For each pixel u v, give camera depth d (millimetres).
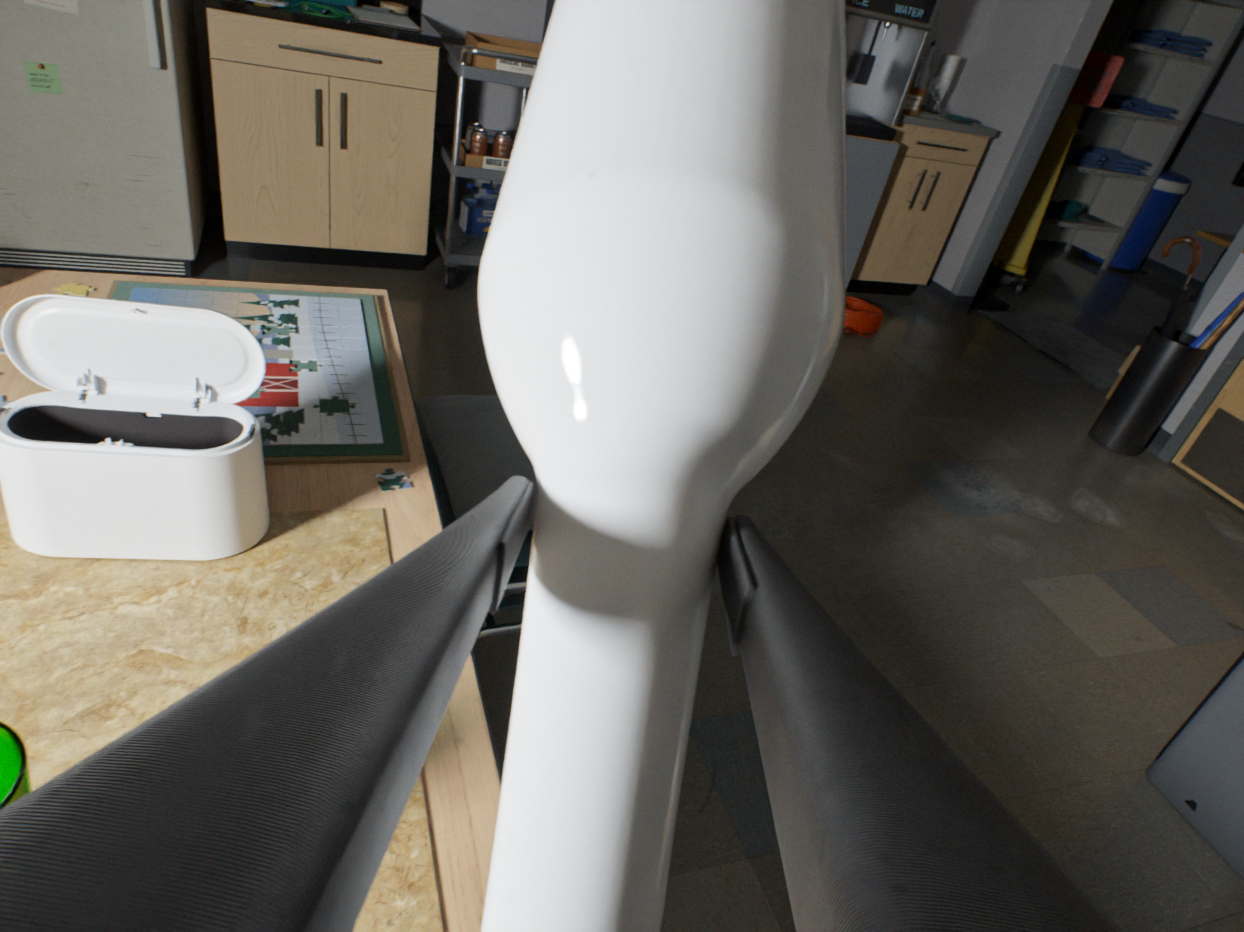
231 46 2674
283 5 2705
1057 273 5523
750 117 152
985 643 2082
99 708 633
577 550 134
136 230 2718
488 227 3380
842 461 2739
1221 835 1655
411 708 79
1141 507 2883
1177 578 2530
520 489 145
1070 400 3612
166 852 55
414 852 586
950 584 2268
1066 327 4500
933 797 76
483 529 122
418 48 2845
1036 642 2127
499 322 156
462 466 1203
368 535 859
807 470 2643
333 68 2801
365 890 68
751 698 110
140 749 64
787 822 83
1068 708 1940
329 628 87
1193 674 2144
